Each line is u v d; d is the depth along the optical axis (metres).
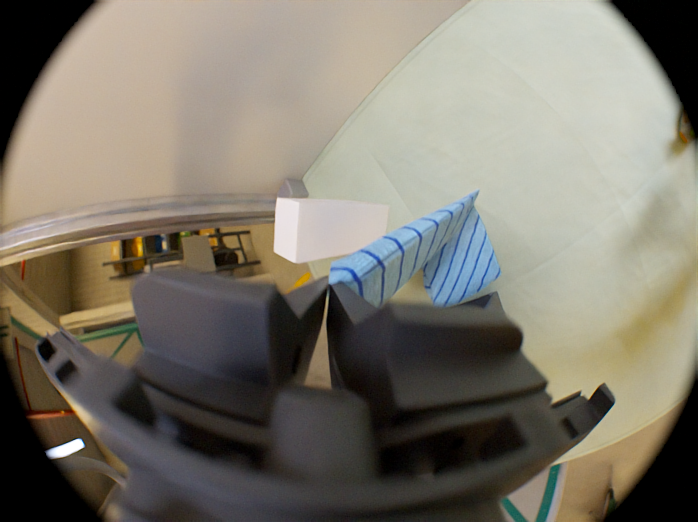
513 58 0.149
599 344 0.135
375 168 0.301
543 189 0.171
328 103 0.274
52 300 0.928
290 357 0.052
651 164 0.070
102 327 1.058
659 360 0.064
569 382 0.157
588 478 0.385
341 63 0.218
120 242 2.030
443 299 0.251
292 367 0.055
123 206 0.206
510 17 0.124
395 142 0.274
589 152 0.126
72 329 0.761
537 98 0.149
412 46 0.219
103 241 0.193
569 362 0.160
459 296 0.238
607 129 0.102
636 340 0.098
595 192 0.131
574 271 0.158
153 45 0.086
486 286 0.227
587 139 0.124
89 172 0.136
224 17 0.105
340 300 0.075
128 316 1.191
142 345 1.346
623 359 0.108
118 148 0.149
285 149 0.320
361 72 0.242
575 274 0.158
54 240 0.116
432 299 0.261
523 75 0.149
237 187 0.338
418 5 0.154
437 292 0.258
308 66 0.206
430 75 0.222
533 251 0.188
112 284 2.045
